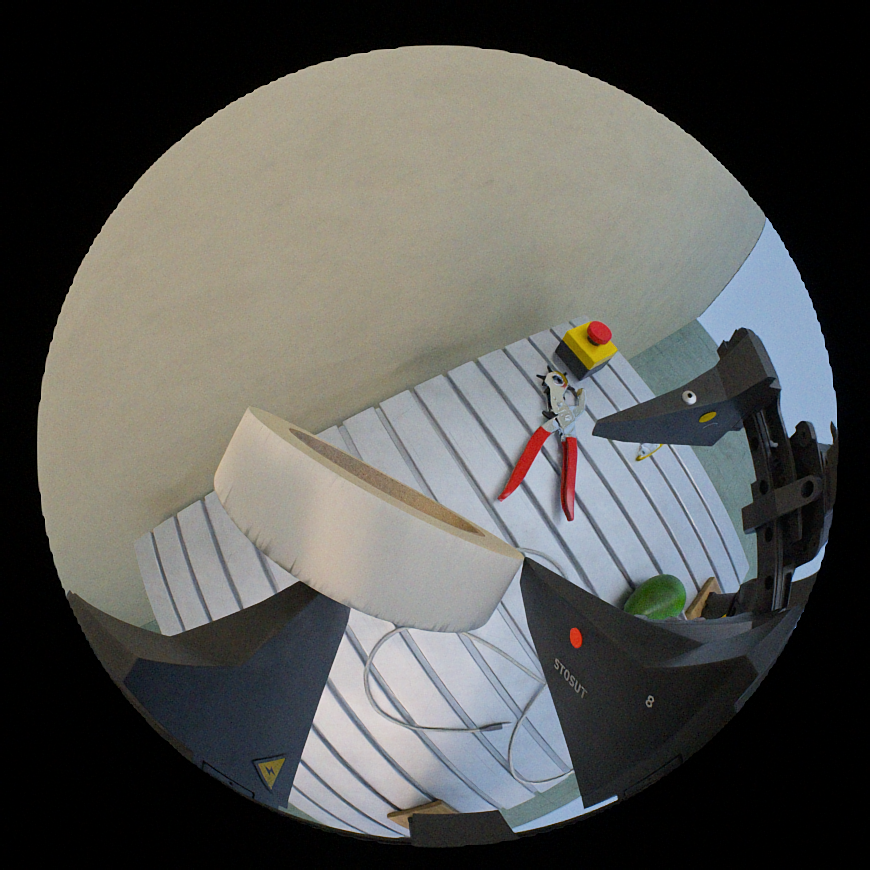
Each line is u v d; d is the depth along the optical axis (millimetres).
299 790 198
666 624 67
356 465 146
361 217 220
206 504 342
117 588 441
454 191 237
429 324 411
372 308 328
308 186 169
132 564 425
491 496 383
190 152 77
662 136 188
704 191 347
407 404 422
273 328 272
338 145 148
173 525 323
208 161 98
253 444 66
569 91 131
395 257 281
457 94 134
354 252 250
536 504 394
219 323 226
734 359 82
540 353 490
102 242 71
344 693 277
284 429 85
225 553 322
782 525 66
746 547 1169
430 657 304
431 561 62
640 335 1193
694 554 371
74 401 144
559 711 55
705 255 723
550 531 373
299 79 66
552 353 484
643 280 659
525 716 275
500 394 456
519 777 244
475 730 264
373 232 241
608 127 188
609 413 450
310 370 358
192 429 305
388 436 402
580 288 538
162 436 277
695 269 802
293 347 310
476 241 313
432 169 205
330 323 312
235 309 226
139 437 250
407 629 315
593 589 350
